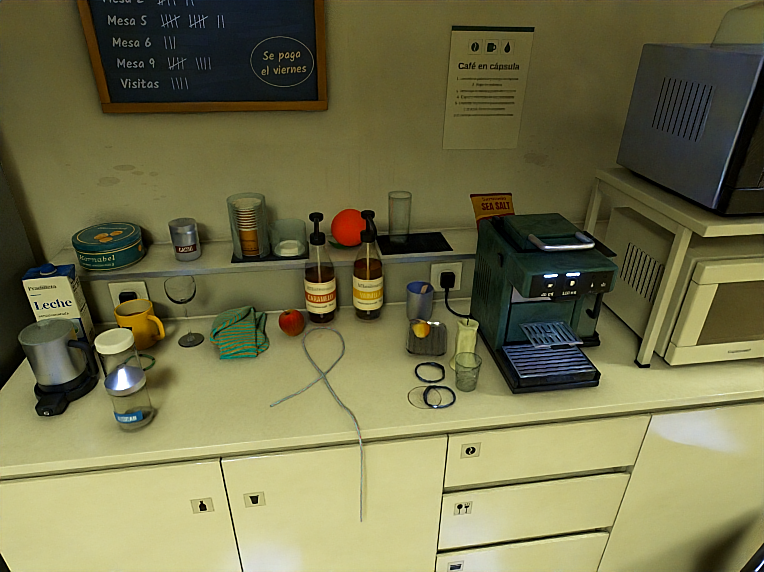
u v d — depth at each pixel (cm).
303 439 94.4
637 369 112.4
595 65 131.1
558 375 103.3
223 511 103.3
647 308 117.5
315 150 131.0
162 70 116.2
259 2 112.6
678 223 99.0
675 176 104.0
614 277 96.8
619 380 109.0
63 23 110.2
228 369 111.5
